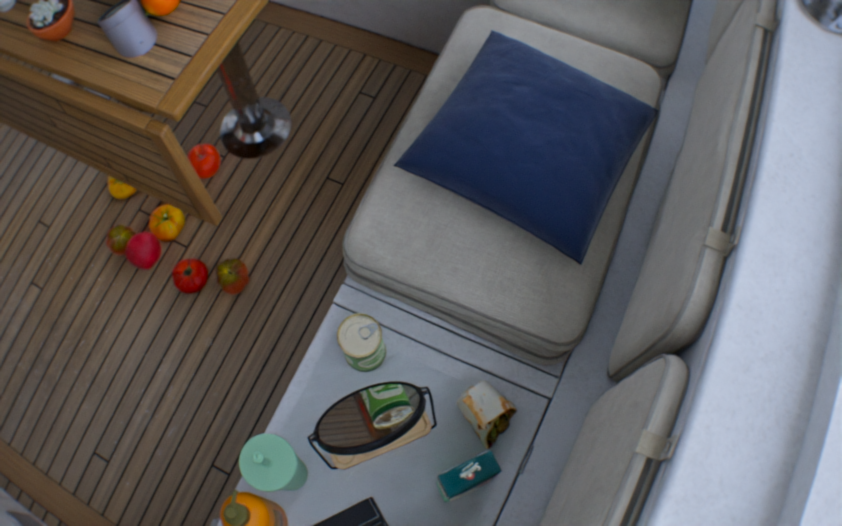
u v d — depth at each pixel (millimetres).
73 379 1661
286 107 1964
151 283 1762
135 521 1517
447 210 1233
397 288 1225
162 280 1765
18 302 1749
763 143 853
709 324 801
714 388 724
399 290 1263
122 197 1831
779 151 842
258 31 2085
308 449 1200
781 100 875
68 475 1560
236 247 1796
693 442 701
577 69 1247
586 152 1149
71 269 1785
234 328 1710
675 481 685
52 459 1575
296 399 1237
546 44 1390
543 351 1208
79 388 1651
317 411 1227
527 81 1204
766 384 722
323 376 1252
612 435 827
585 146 1151
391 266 1206
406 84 1982
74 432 1605
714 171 903
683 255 877
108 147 1300
